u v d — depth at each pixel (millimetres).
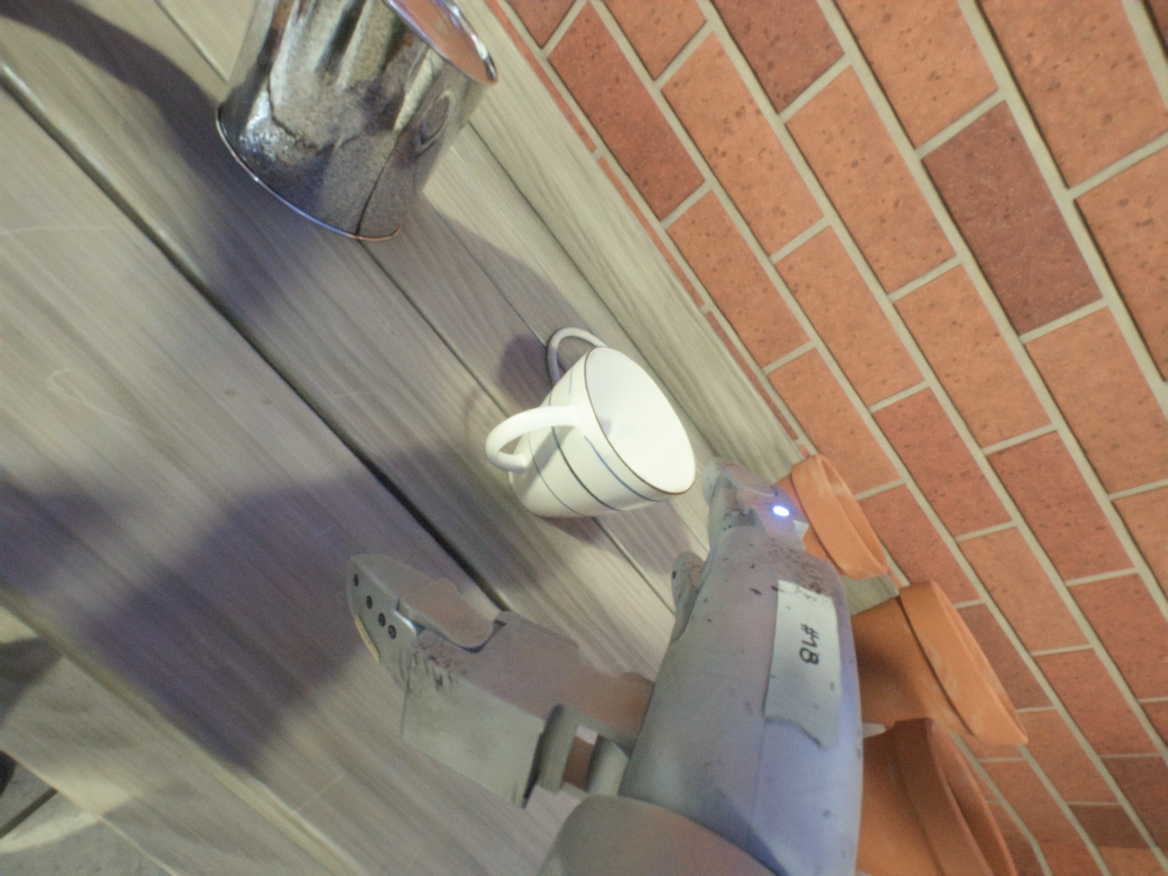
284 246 221
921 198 417
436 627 101
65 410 133
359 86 197
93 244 159
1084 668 578
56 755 429
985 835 320
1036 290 420
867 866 309
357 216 249
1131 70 343
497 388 294
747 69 419
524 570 235
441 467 227
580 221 495
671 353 530
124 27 214
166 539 135
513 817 171
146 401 148
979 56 365
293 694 140
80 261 154
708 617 92
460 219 368
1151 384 427
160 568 131
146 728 477
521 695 89
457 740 94
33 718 430
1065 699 607
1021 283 421
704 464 523
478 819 162
